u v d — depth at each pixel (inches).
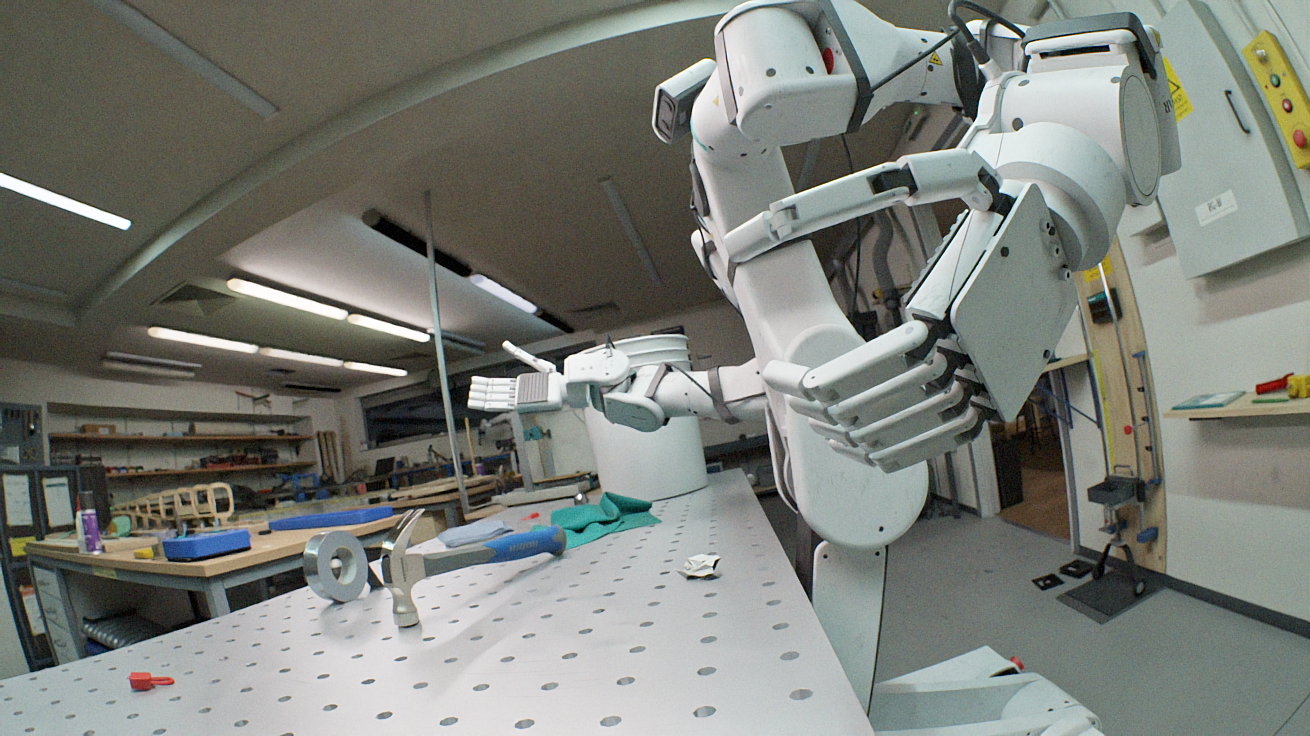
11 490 46.13
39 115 26.09
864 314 150.94
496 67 60.28
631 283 194.21
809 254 24.57
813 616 13.18
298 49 47.73
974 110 17.63
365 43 52.09
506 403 36.01
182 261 75.07
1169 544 43.40
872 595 22.65
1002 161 7.88
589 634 15.20
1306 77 11.51
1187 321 38.68
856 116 17.94
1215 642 27.14
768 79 17.03
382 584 25.02
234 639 15.15
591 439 48.57
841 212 7.34
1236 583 29.42
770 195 24.33
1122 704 29.13
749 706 9.17
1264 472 26.90
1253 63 16.77
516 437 89.90
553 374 37.70
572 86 67.62
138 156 48.27
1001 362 7.38
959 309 6.69
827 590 22.87
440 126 68.59
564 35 59.50
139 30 28.53
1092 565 58.98
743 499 36.80
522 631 16.22
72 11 18.47
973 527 102.03
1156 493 46.19
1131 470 49.26
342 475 268.26
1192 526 39.00
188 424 176.92
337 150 65.24
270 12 39.62
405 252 120.76
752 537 24.45
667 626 14.87
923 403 8.13
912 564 92.58
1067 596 54.79
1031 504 102.22
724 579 18.65
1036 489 112.07
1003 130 8.88
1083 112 6.88
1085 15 38.94
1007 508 106.29
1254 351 28.16
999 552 82.32
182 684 9.80
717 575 19.37
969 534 98.45
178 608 48.00
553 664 13.06
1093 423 61.40
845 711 8.05
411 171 86.65
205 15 34.16
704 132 21.85
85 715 5.46
